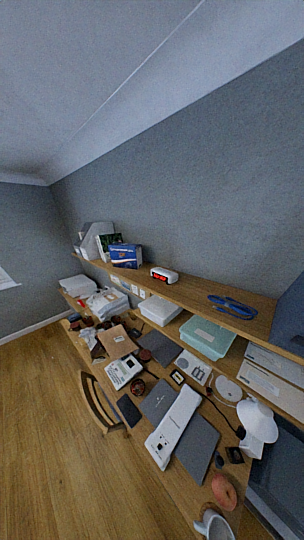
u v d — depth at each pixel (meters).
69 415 1.133
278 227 0.391
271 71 0.281
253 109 0.319
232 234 0.480
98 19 0.270
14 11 0.257
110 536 0.703
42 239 1.582
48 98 0.448
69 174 1.012
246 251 0.477
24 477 0.867
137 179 0.632
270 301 0.477
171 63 0.339
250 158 0.361
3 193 1.232
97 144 0.668
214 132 0.382
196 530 0.413
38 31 0.286
